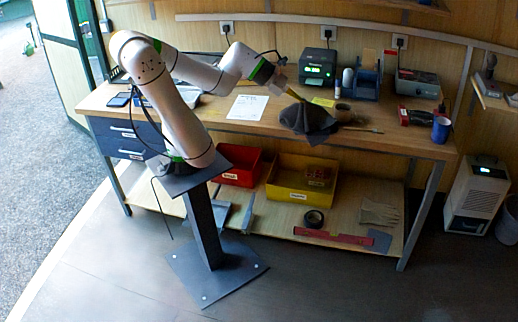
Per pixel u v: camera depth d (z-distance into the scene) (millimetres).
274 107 1555
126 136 1755
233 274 1909
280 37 1837
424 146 1289
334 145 1441
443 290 1706
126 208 2246
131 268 1969
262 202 2138
